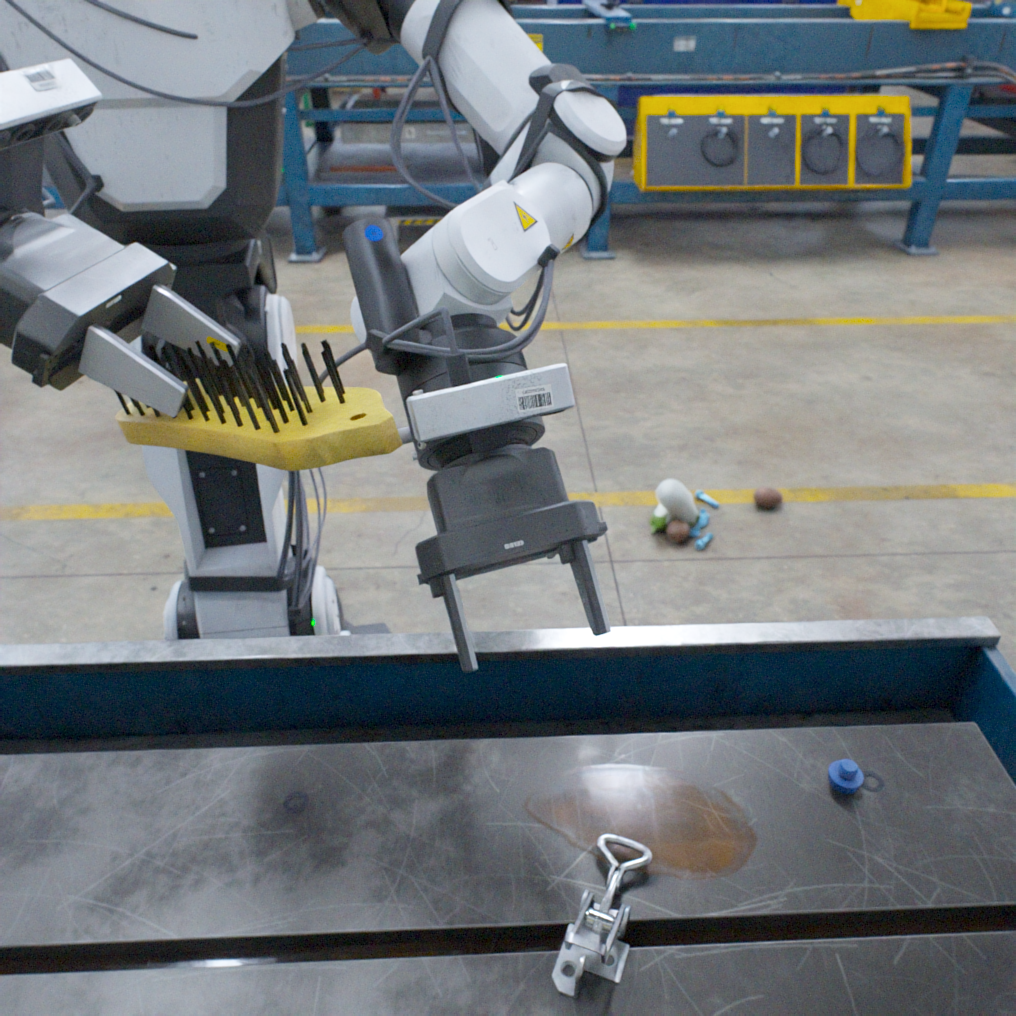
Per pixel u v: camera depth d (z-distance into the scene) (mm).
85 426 2705
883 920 523
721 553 2170
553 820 566
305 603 1022
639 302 3601
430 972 484
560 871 536
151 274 511
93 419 2743
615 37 3658
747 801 579
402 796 581
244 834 557
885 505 2351
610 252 4095
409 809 573
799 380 2992
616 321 3427
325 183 3870
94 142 759
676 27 3647
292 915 511
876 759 608
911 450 2597
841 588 2057
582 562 537
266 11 736
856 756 610
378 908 515
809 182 3783
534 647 670
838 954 493
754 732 628
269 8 738
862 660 703
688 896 522
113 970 498
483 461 532
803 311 3523
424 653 666
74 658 658
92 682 678
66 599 2016
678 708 727
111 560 2139
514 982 479
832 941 499
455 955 506
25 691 680
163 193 793
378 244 539
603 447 2606
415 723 722
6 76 425
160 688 685
